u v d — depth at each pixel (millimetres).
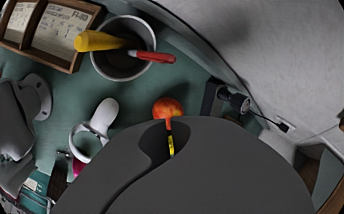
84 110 185
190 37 145
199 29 139
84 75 160
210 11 88
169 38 173
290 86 103
